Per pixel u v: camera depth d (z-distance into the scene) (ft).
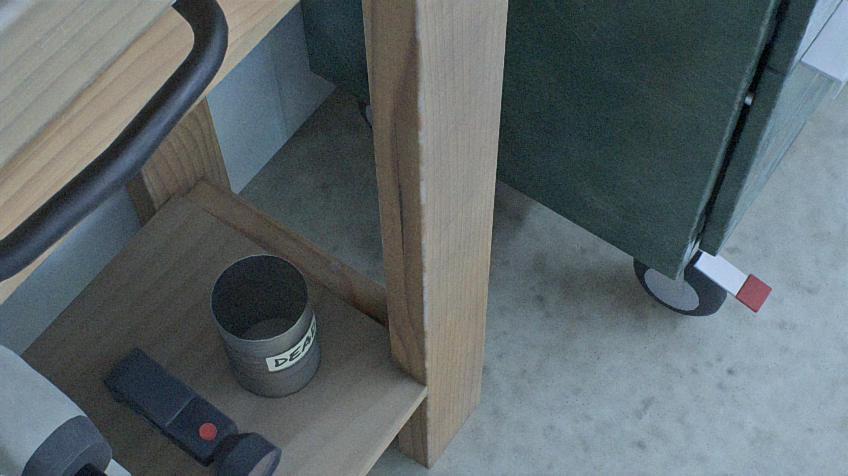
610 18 3.027
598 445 3.943
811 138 4.531
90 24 0.915
